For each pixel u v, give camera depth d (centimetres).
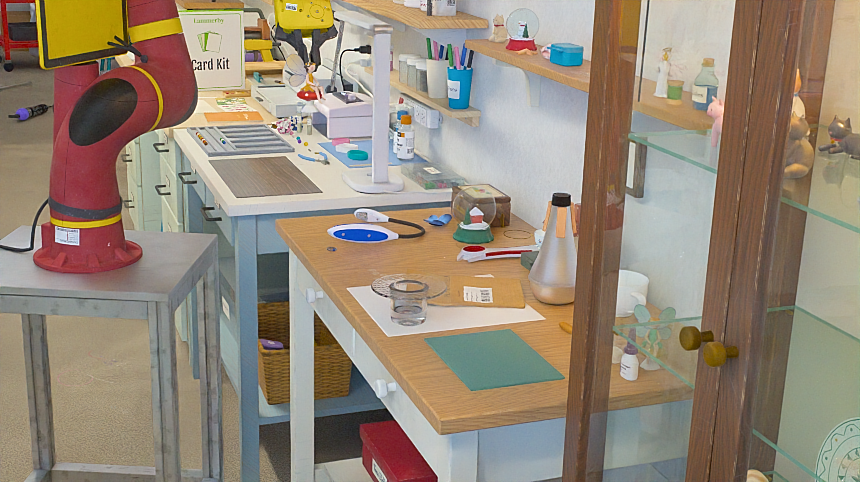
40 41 206.3
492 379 167.1
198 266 234.6
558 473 168.8
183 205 342.3
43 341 257.2
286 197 261.2
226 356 309.1
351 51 368.5
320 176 280.8
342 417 324.7
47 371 259.5
